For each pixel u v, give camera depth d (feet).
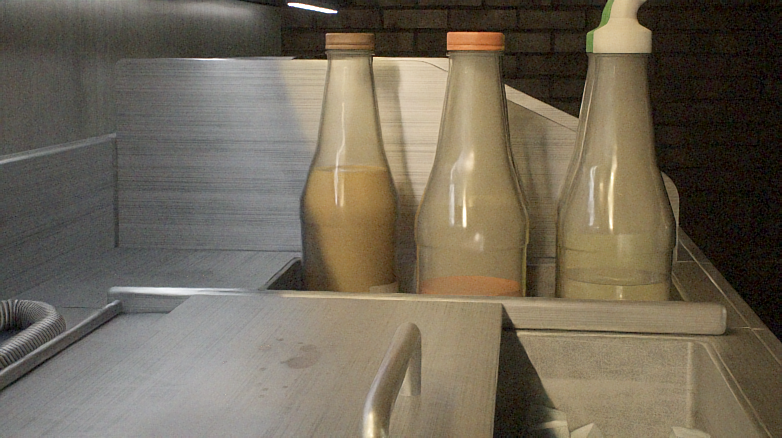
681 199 12.949
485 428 1.785
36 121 3.313
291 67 3.628
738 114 12.777
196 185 3.704
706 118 12.815
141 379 2.036
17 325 2.642
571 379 2.653
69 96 3.549
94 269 3.382
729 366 2.392
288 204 3.682
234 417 1.830
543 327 2.678
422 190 3.634
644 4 12.737
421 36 13.017
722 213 12.930
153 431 1.762
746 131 12.794
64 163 3.320
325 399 1.927
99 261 3.508
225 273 3.334
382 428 1.467
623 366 2.637
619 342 2.631
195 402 1.906
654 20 12.747
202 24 4.991
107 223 3.673
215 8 5.194
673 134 12.873
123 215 3.740
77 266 3.426
